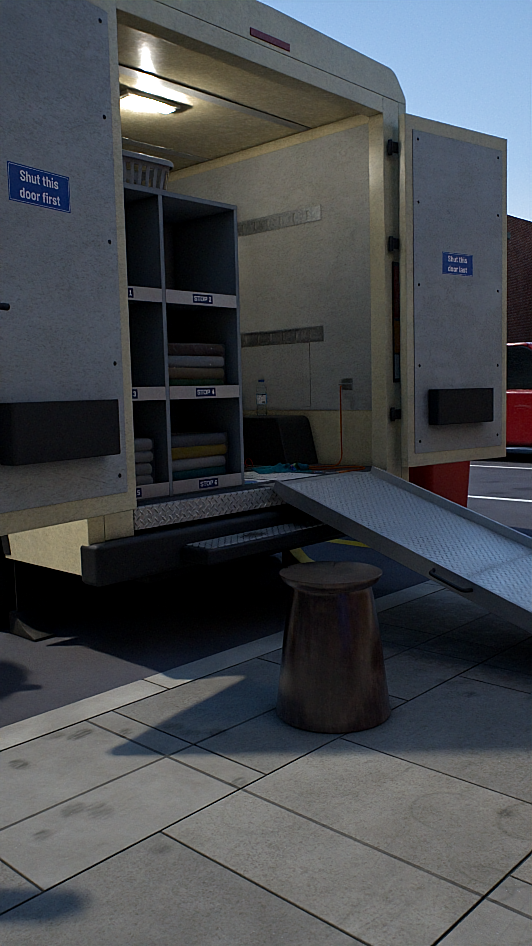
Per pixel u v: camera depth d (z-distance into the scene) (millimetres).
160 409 3270
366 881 1660
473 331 4341
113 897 1630
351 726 2375
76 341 2608
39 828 1897
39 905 1610
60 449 2473
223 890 1644
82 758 2257
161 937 1507
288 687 2449
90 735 2408
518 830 1835
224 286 3539
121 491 2804
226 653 3126
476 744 2280
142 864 1742
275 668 2945
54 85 2499
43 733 2429
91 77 2625
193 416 3752
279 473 4105
